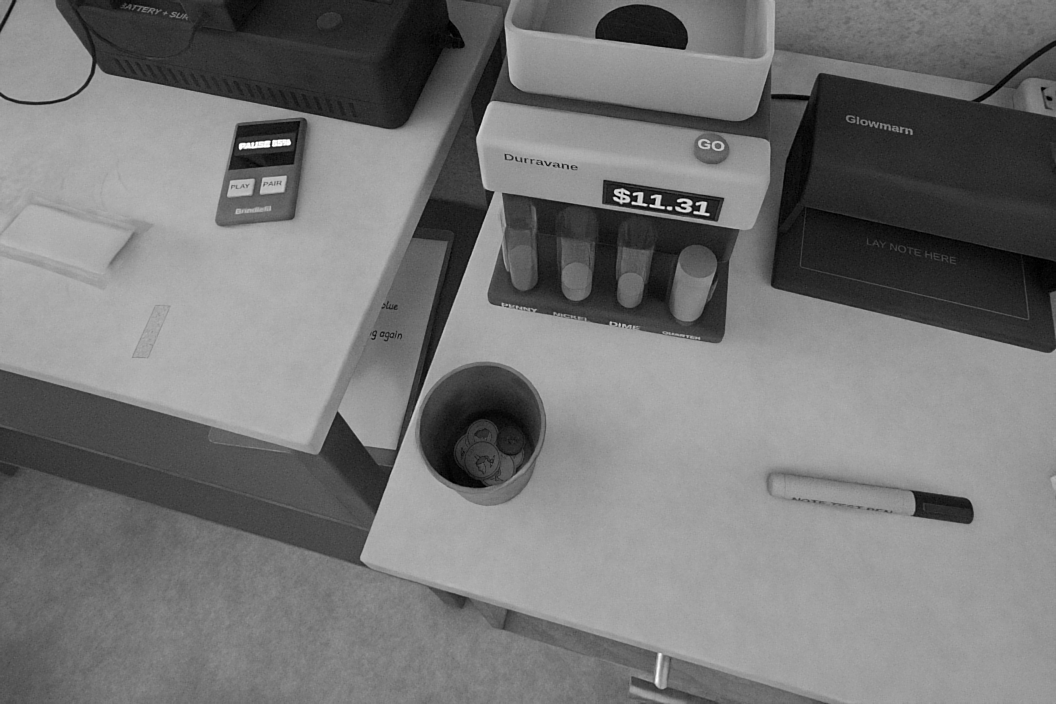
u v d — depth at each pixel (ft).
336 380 1.665
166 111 2.168
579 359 1.690
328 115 2.124
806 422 1.597
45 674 3.741
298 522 3.775
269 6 2.021
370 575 3.996
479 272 1.831
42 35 2.374
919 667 1.325
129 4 2.030
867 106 1.674
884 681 1.313
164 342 1.719
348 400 2.873
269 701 3.660
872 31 2.182
